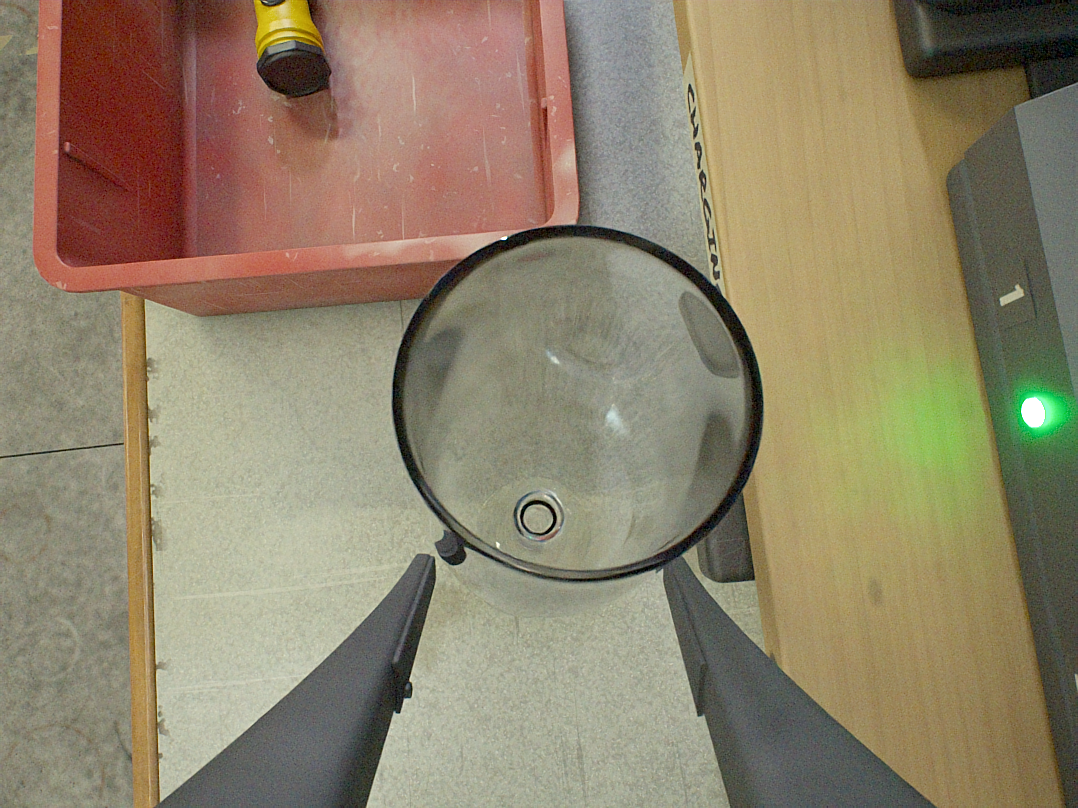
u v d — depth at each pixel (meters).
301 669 0.436
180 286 0.391
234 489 0.453
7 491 1.408
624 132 0.472
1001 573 0.187
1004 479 0.186
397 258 0.348
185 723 0.435
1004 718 0.182
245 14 0.493
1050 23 0.191
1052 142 0.161
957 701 0.183
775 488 0.192
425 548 0.442
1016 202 0.169
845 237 0.201
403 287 0.427
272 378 0.462
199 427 0.460
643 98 0.475
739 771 0.109
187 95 0.484
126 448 0.460
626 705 0.425
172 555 0.449
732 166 0.205
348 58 0.484
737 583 0.431
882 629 0.186
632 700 0.425
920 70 0.199
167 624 0.444
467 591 0.438
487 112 0.474
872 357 0.196
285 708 0.119
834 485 0.192
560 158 0.350
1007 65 0.202
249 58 0.488
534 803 0.420
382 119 0.477
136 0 0.440
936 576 0.187
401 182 0.471
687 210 0.463
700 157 0.214
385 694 0.127
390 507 0.447
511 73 0.477
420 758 0.426
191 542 0.450
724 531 0.217
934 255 0.199
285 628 0.440
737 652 0.135
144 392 0.466
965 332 0.195
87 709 1.345
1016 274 0.171
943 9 0.193
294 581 0.444
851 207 0.202
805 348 0.197
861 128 0.205
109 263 0.396
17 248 1.475
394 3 0.488
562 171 0.349
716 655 0.134
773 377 0.196
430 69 0.481
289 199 0.473
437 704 0.430
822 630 0.187
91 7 0.399
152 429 0.461
